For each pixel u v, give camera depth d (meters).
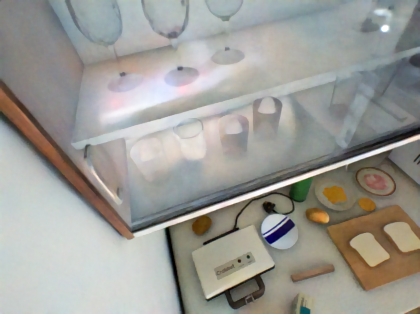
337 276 0.845
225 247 0.868
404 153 1.068
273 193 1.098
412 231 0.894
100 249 0.368
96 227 0.378
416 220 0.953
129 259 0.481
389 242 0.887
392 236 0.889
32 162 0.268
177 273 0.905
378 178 1.086
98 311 0.310
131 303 0.423
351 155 0.545
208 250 0.867
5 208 0.211
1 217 0.204
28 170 0.258
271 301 0.813
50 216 0.271
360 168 1.130
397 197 1.029
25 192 0.243
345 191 1.061
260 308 0.802
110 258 0.394
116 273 0.399
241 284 0.819
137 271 0.506
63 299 0.250
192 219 1.053
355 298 0.795
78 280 0.287
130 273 0.463
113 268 0.394
